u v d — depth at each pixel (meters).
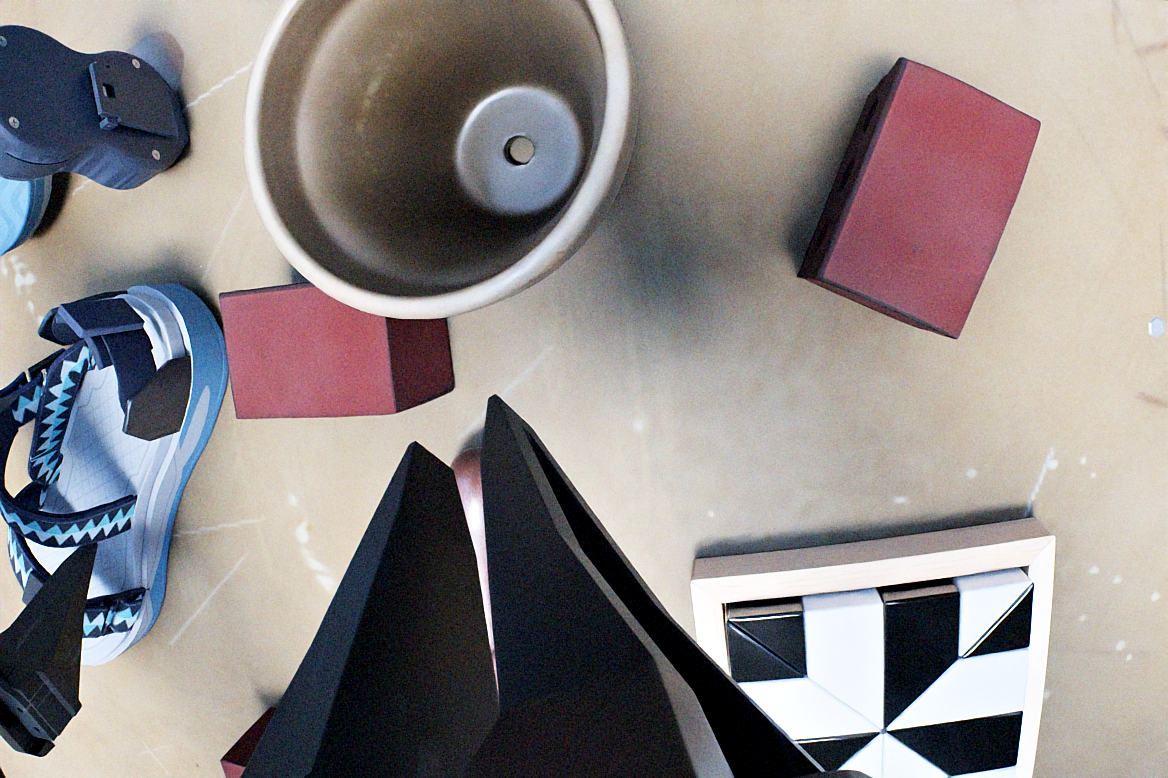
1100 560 0.246
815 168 0.242
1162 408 0.230
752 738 0.080
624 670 0.056
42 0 0.292
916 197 0.190
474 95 0.249
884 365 0.250
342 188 0.205
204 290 0.300
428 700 0.089
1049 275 0.231
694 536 0.277
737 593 0.254
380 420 0.294
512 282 0.169
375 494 0.301
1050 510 0.247
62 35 0.293
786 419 0.261
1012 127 0.180
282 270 0.290
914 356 0.247
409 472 0.106
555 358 0.274
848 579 0.245
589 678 0.058
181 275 0.302
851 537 0.265
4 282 0.330
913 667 0.237
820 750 0.250
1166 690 0.248
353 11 0.182
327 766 0.070
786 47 0.235
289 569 0.320
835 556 0.253
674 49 0.243
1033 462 0.245
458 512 0.113
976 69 0.222
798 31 0.233
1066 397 0.238
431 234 0.226
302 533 0.314
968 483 0.252
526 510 0.081
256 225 0.289
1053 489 0.245
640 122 0.251
